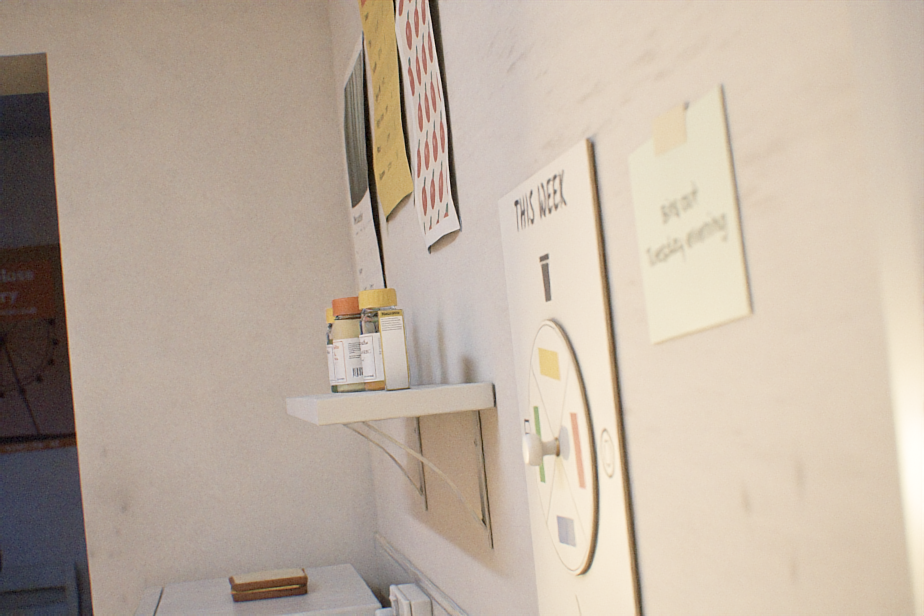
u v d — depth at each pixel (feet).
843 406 1.690
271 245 7.657
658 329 2.373
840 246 1.660
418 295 5.245
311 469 7.604
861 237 1.603
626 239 2.533
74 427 15.638
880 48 1.409
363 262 6.944
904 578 1.565
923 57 1.341
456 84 4.077
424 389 3.869
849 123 1.605
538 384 3.212
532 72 3.132
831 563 1.762
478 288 4.022
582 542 2.929
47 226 15.778
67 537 15.565
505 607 4.049
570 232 2.855
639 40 2.350
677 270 2.247
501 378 3.805
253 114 7.693
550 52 2.955
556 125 2.962
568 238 2.875
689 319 2.210
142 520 7.443
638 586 2.652
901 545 1.566
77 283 7.479
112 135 7.565
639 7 2.333
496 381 3.879
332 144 7.750
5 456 15.523
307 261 7.682
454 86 4.112
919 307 1.379
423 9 4.438
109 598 7.386
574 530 2.990
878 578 1.631
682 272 2.224
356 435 7.655
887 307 1.448
